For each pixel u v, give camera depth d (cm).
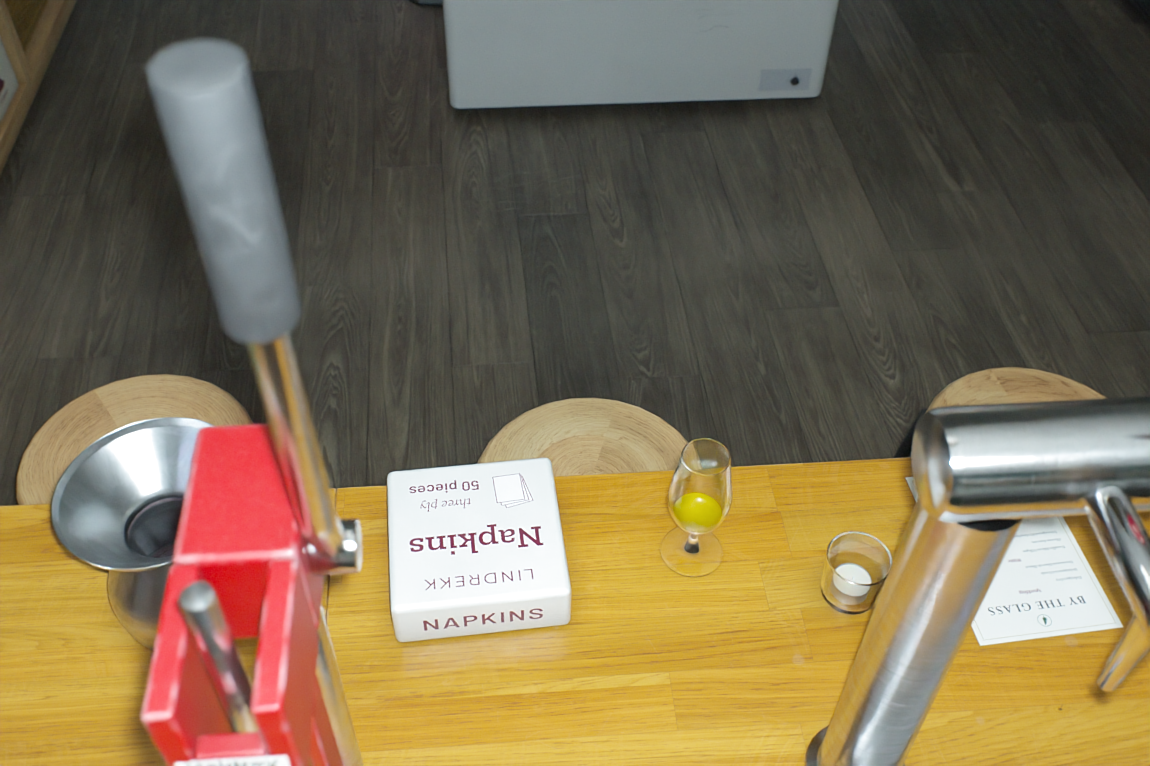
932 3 390.4
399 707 106.8
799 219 308.4
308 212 307.5
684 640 112.1
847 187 318.5
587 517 122.2
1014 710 107.5
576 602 114.9
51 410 257.4
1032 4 390.9
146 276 288.9
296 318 42.9
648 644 111.7
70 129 332.4
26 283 286.5
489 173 320.6
